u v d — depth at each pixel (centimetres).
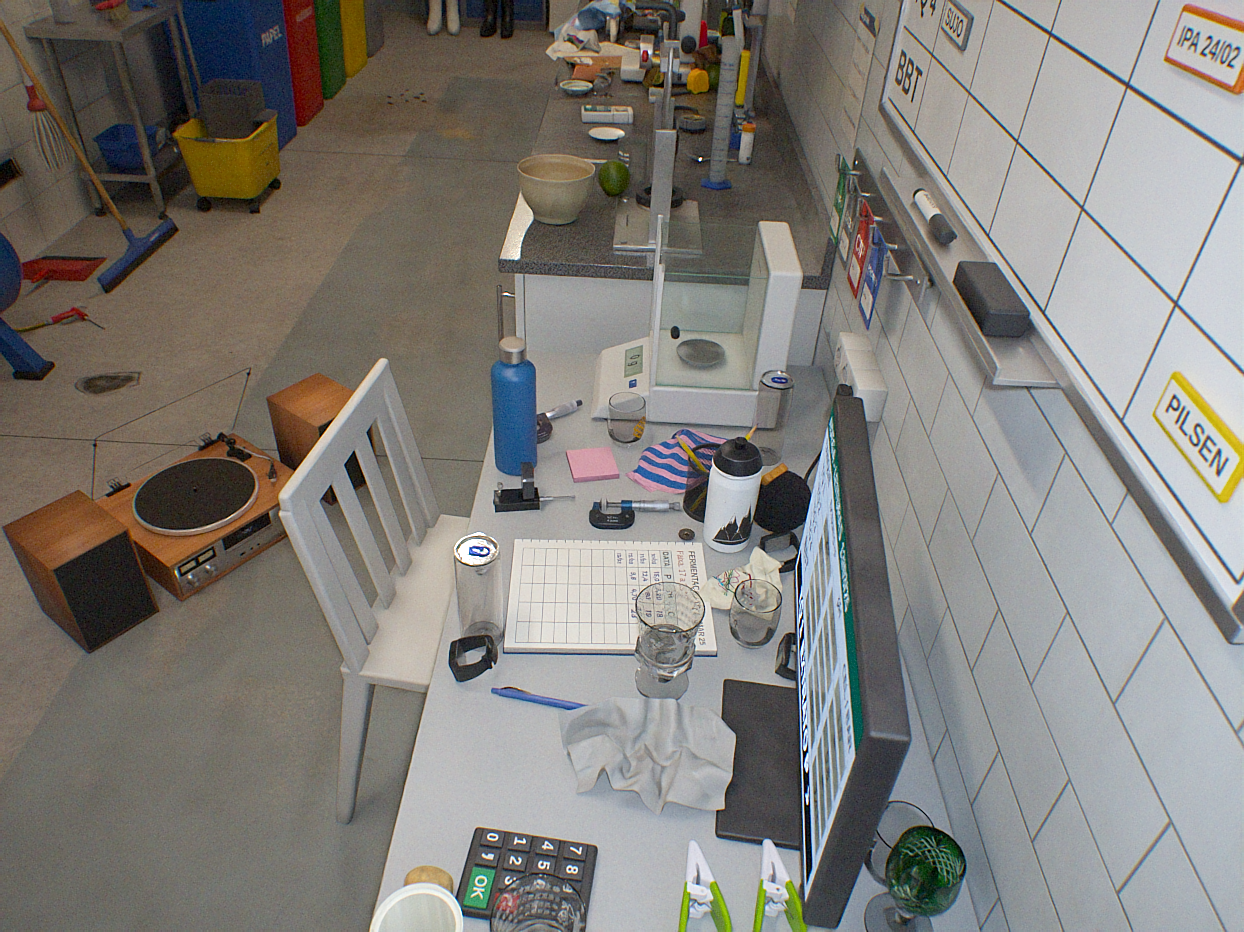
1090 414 73.6
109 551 203.3
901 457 128.3
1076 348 77.6
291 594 227.6
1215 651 60.1
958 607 104.5
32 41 361.4
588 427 161.6
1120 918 69.2
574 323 187.0
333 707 201.2
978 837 95.6
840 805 73.4
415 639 161.2
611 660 119.7
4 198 350.2
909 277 122.0
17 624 216.4
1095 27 77.3
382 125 519.4
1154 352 66.2
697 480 146.7
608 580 129.8
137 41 437.3
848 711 74.5
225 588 228.4
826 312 180.5
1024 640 87.6
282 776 187.1
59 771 186.0
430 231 405.7
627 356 170.7
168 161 405.8
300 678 207.1
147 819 178.5
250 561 236.3
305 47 501.4
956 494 107.0
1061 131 82.4
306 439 245.0
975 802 96.9
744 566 130.6
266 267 371.0
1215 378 59.3
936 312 117.2
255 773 187.4
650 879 96.3
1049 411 85.0
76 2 388.3
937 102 116.6
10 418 281.7
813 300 181.9
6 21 327.0
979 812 95.7
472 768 106.0
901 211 109.1
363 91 570.4
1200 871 60.4
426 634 162.1
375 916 76.9
